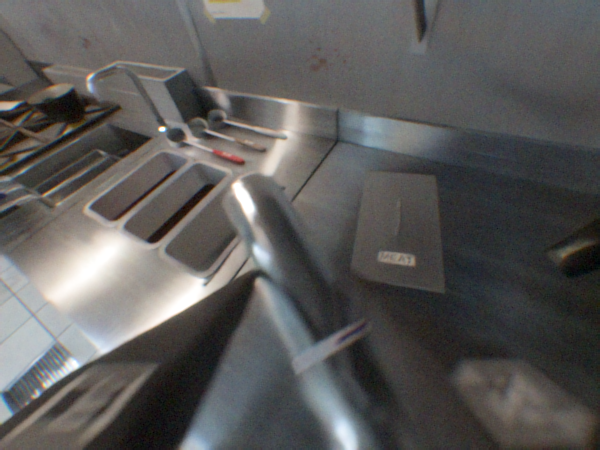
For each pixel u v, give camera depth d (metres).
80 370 0.067
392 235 0.545
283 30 0.651
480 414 0.054
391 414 0.123
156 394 0.061
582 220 0.521
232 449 0.362
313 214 0.621
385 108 0.666
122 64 1.066
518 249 0.498
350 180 0.680
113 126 1.075
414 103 0.621
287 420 0.375
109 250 0.629
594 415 0.054
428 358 0.072
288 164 0.756
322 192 0.665
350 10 0.547
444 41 0.506
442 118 0.614
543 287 0.448
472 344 0.078
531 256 0.486
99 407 0.055
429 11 0.482
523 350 0.393
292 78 0.740
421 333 0.085
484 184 0.613
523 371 0.066
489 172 0.636
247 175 0.211
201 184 0.861
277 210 0.192
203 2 0.705
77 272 0.598
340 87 0.686
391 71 0.594
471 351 0.074
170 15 0.793
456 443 0.052
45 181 0.970
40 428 0.050
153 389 0.061
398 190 0.625
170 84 0.896
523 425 0.050
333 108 0.734
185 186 0.808
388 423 0.120
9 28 1.394
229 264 0.560
